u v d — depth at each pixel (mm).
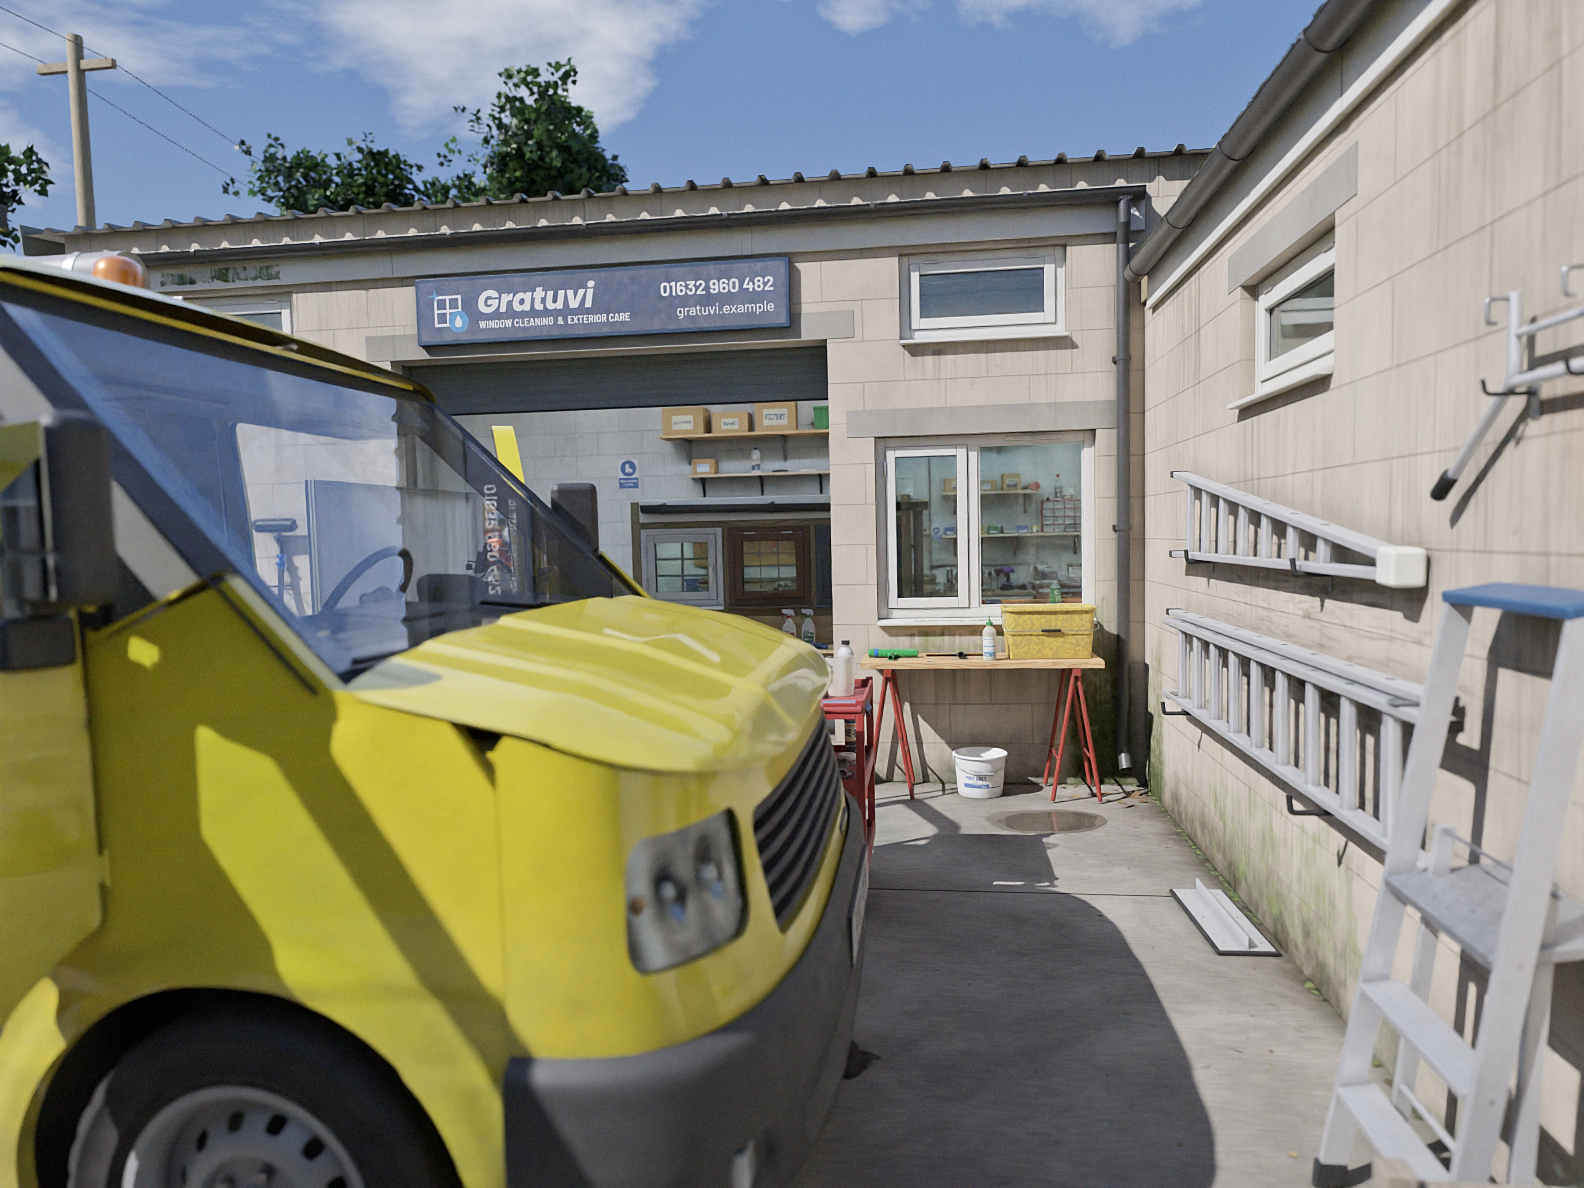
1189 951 3413
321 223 6052
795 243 5645
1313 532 2876
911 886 4100
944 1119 2476
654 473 10168
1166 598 5033
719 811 1734
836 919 2118
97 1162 1683
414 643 1933
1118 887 4032
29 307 1837
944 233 5531
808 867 2139
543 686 1704
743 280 5683
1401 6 2413
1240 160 3494
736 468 10050
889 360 5648
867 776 3832
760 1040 1655
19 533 1427
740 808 1783
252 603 1589
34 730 1546
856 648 5785
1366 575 2531
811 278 5676
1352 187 2769
